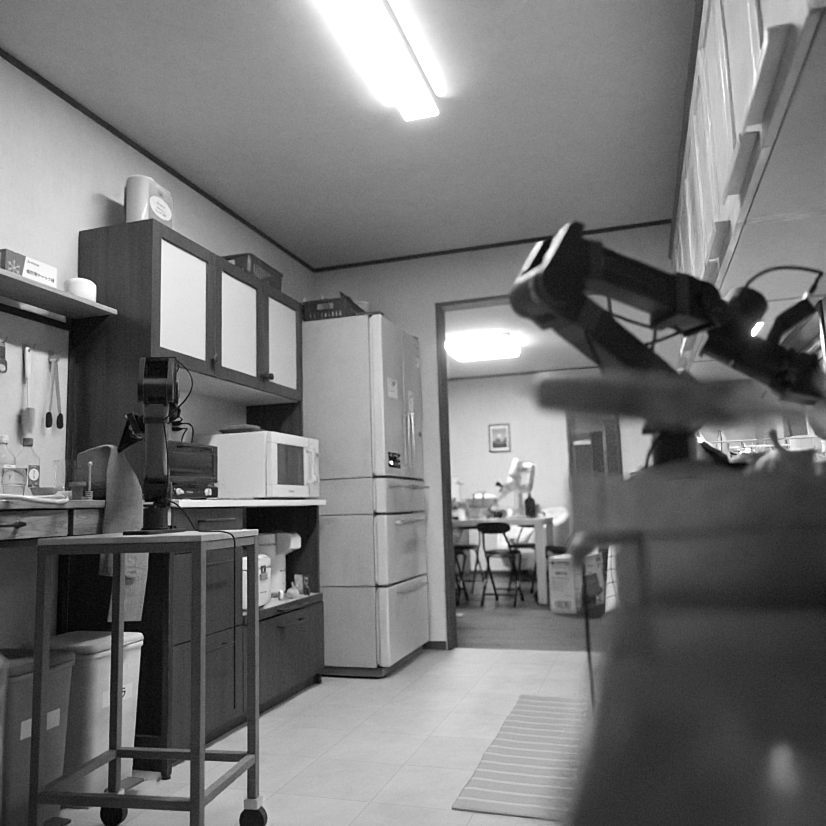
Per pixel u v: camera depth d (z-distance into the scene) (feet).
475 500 21.092
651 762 0.580
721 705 0.732
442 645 13.658
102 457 6.975
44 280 7.738
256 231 13.065
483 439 28.654
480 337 21.944
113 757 6.365
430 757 7.846
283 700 10.370
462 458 28.827
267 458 10.208
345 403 12.131
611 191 12.020
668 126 9.976
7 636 7.460
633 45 8.171
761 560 1.531
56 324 8.269
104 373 8.468
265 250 13.406
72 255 8.707
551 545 20.790
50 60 8.109
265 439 10.257
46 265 7.779
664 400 1.248
